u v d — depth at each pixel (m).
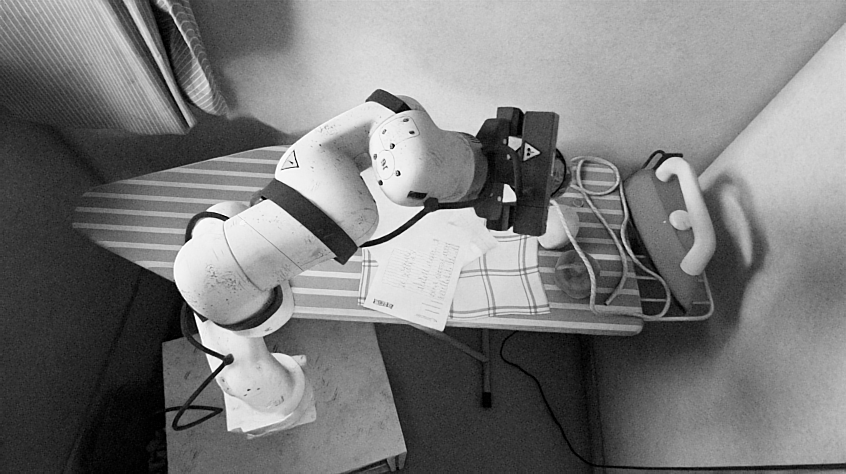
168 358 0.915
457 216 0.927
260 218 0.428
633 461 1.280
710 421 0.970
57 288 1.144
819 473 0.704
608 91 0.881
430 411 1.584
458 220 0.923
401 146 0.433
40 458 1.131
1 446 1.017
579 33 0.776
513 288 0.859
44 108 0.884
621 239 0.923
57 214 1.125
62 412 1.194
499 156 0.534
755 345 0.861
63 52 0.786
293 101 0.961
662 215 0.894
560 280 0.815
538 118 0.459
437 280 0.858
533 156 0.465
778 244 0.826
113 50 0.765
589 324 0.835
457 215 0.928
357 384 0.911
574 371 1.674
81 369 1.252
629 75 0.845
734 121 0.925
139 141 1.111
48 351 1.131
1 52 0.765
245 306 0.468
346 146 0.470
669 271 0.876
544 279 0.873
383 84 0.904
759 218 0.879
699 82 0.847
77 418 1.251
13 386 1.037
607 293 0.865
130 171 1.226
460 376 1.645
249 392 0.662
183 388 0.890
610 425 1.444
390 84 0.903
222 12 0.787
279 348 0.936
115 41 0.749
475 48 0.817
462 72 0.865
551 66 0.839
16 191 1.004
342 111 0.977
